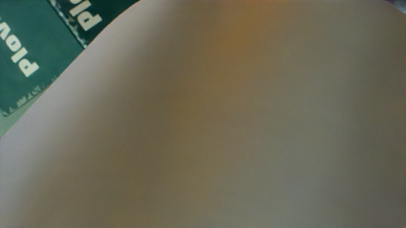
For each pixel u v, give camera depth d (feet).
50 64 1.433
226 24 0.425
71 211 0.311
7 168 0.352
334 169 0.354
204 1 0.450
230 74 0.387
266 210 0.321
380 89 0.414
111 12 1.422
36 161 0.347
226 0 0.448
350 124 0.381
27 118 0.403
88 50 0.459
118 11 1.430
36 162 0.346
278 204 0.326
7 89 1.509
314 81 0.396
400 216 0.356
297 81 0.392
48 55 1.426
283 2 0.447
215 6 0.443
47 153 0.350
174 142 0.344
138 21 0.453
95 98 0.383
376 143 0.381
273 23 0.428
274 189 0.331
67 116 0.376
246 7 0.440
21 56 1.456
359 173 0.359
